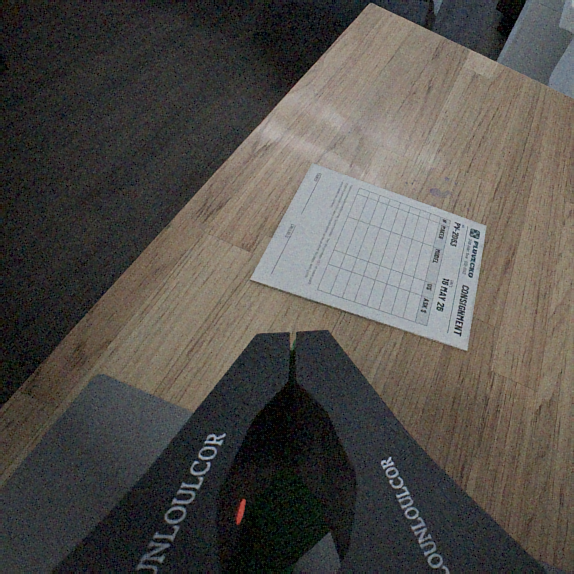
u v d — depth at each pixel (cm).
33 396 30.0
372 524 9.2
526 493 35.6
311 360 13.2
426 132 56.2
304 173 47.1
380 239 45.0
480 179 54.3
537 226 52.6
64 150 135.5
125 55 163.6
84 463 28.7
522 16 161.0
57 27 161.7
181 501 9.1
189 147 149.2
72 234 122.3
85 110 145.5
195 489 9.4
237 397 11.7
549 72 162.8
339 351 13.7
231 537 10.6
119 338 33.4
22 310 108.7
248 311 37.3
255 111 166.6
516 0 240.8
